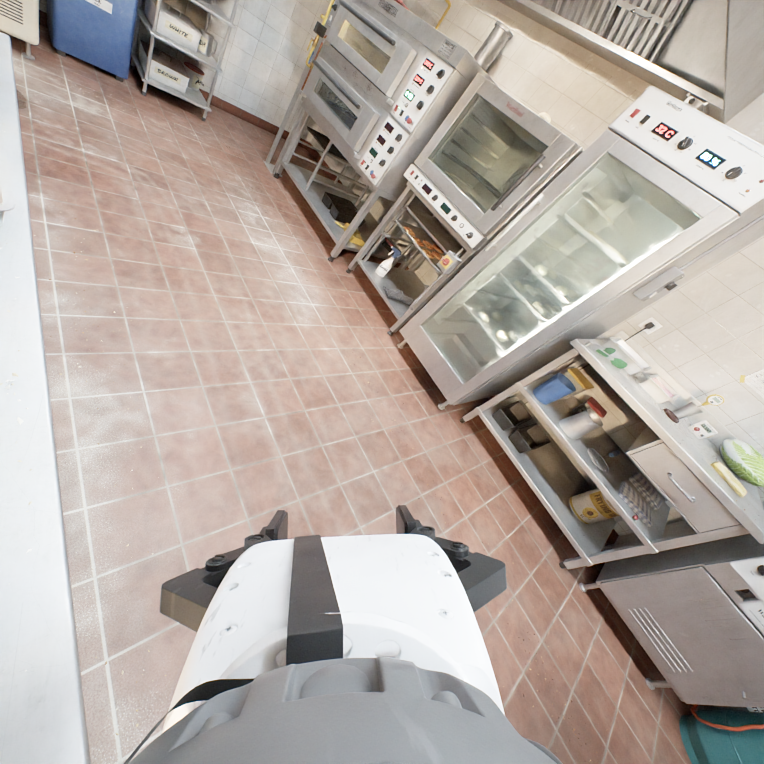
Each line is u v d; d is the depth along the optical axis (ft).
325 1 10.526
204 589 0.508
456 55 5.900
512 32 8.282
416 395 7.132
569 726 4.303
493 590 0.538
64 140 6.266
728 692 4.685
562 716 4.337
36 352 1.160
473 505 5.936
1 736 0.680
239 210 8.064
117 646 2.700
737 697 4.626
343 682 0.195
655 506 6.017
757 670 4.482
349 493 4.742
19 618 0.784
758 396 5.814
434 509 5.395
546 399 6.277
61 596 0.840
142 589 2.988
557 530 6.782
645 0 5.862
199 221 6.921
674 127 4.296
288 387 5.377
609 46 6.566
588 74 7.255
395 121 6.901
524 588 5.356
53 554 0.878
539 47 7.886
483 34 8.781
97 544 3.016
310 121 13.342
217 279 6.096
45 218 4.936
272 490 4.180
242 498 3.929
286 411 5.057
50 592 0.835
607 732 4.536
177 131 8.942
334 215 9.326
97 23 7.948
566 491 6.808
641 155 4.536
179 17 8.793
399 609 0.362
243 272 6.631
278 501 4.133
